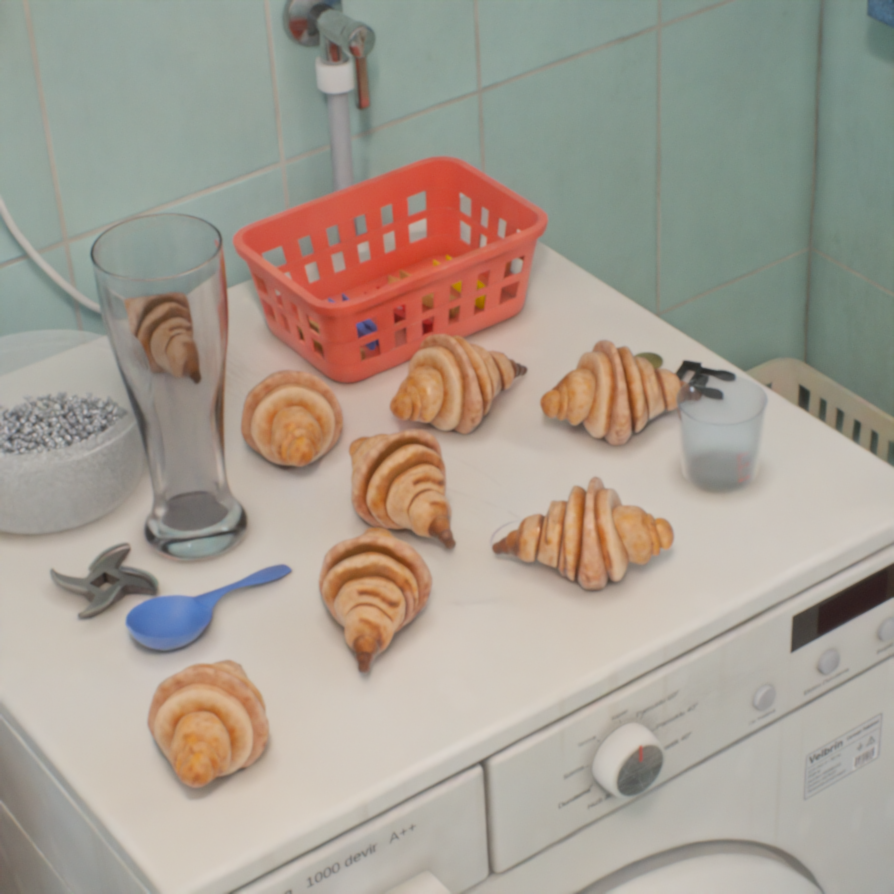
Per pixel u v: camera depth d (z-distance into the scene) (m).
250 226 1.704
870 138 2.151
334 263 1.813
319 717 1.368
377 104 1.879
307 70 1.821
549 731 1.386
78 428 1.590
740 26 2.088
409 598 1.405
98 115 1.725
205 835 1.291
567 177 2.045
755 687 1.492
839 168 2.206
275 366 1.692
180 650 1.427
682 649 1.426
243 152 1.821
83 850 1.368
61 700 1.393
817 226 2.267
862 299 2.251
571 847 1.459
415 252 1.796
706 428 1.597
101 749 1.355
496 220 1.746
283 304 1.672
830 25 2.140
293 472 1.579
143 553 1.511
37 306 1.772
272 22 1.780
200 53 1.754
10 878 1.553
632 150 2.078
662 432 1.596
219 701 1.301
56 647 1.435
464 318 1.694
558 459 1.575
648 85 2.053
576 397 1.563
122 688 1.399
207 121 1.787
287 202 1.870
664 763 1.470
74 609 1.466
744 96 2.133
